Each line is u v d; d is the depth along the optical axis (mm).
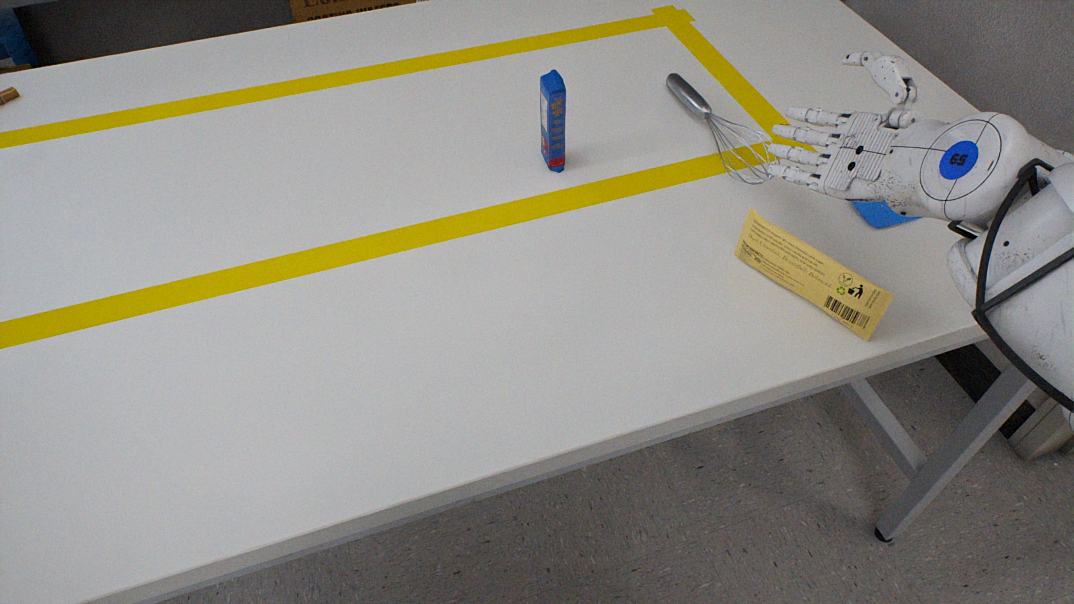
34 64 1621
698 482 1397
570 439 629
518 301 731
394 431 636
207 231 802
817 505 1364
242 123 929
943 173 515
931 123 566
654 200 827
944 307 720
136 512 590
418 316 720
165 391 666
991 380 1454
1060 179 449
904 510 1224
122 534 578
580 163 871
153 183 855
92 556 567
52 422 646
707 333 703
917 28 1405
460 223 805
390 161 877
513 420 642
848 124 666
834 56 1016
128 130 922
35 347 700
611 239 787
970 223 520
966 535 1324
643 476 1406
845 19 1080
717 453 1436
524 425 639
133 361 688
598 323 712
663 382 666
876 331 702
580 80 984
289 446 628
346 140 904
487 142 899
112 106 957
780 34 1055
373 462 617
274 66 1014
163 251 782
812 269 692
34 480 610
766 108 938
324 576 1288
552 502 1374
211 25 1840
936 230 791
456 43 1048
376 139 905
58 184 856
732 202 823
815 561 1296
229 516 587
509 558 1305
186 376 676
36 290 748
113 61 1027
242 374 677
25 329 714
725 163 827
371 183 851
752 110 935
